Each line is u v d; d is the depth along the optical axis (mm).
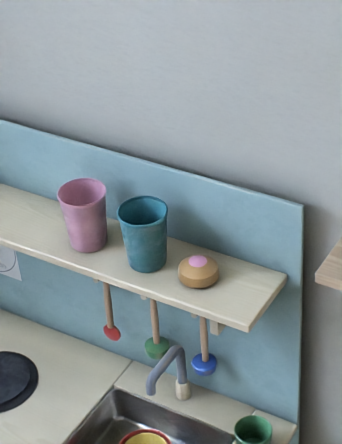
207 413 1619
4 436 1613
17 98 1546
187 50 1309
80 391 1679
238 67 1280
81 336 1775
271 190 1374
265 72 1262
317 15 1173
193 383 1675
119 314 1675
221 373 1618
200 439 1632
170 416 1640
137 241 1382
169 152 1437
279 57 1237
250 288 1383
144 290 1399
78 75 1445
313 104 1251
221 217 1408
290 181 1345
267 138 1323
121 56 1378
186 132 1396
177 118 1390
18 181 1611
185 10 1273
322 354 1513
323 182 1316
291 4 1183
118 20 1343
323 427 1613
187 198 1423
